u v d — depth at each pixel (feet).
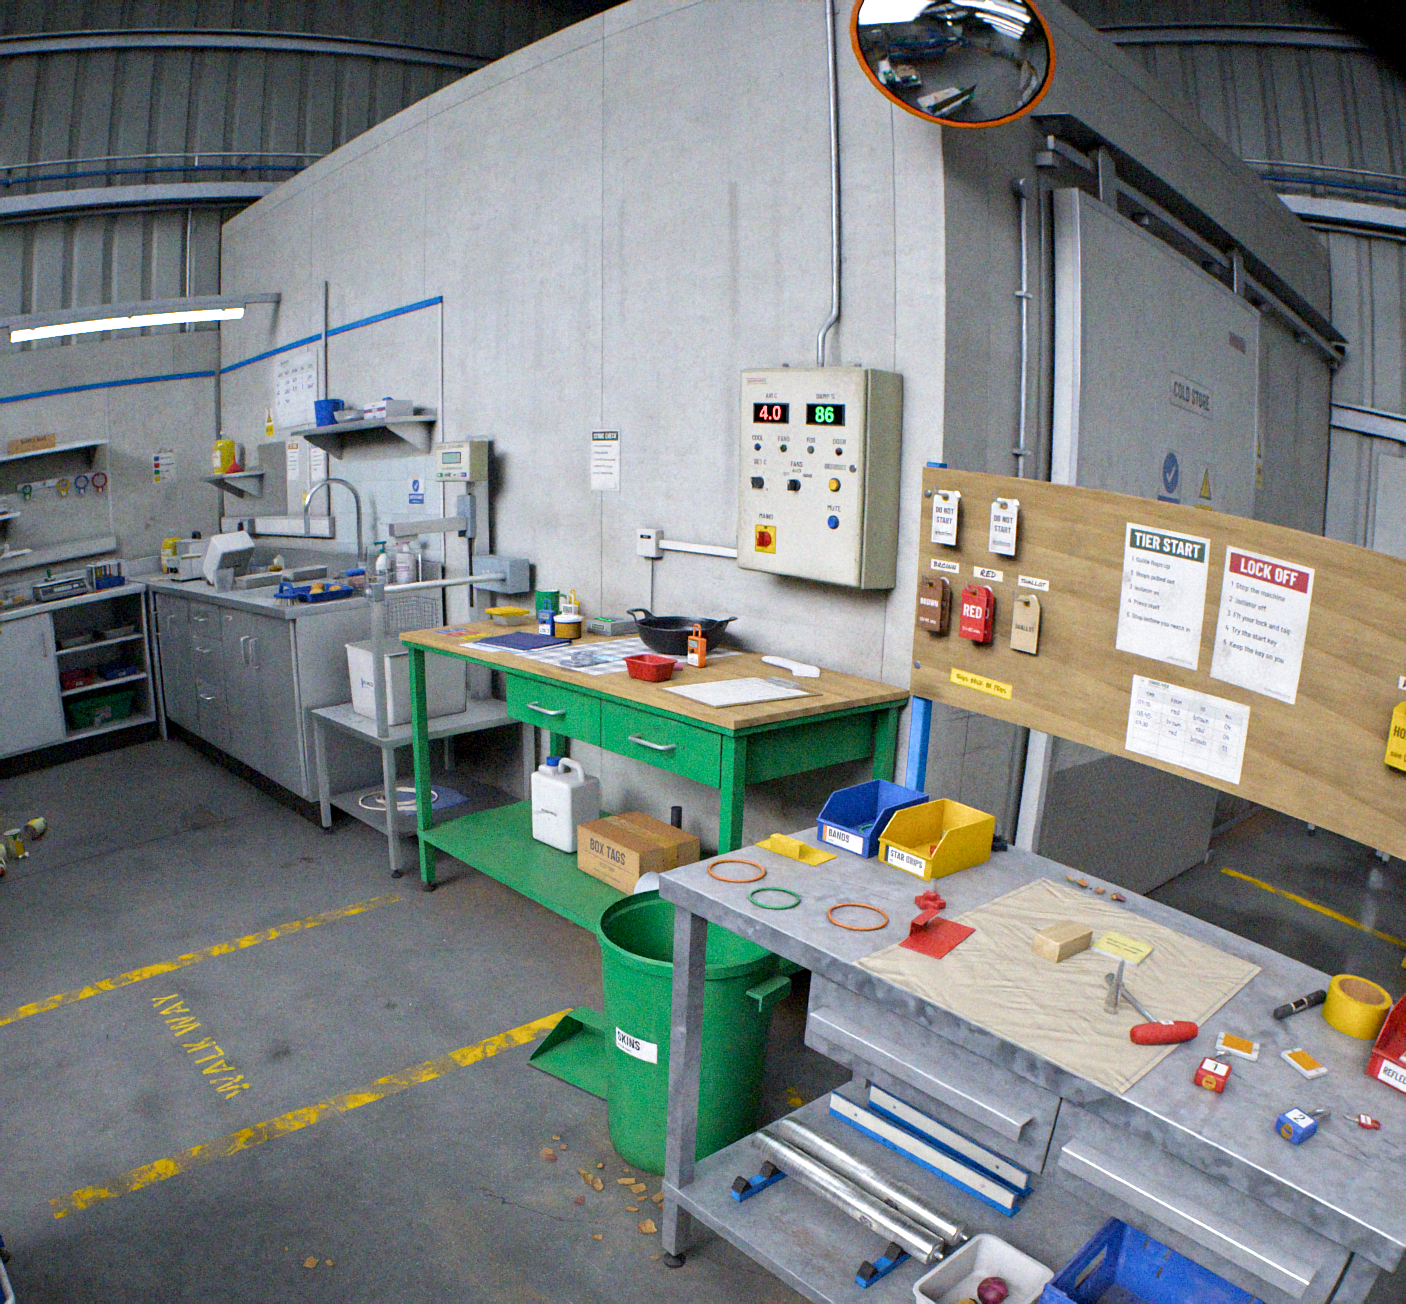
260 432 16.971
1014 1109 4.194
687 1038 5.886
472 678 13.106
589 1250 6.828
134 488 17.849
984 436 7.668
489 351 11.349
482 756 14.039
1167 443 9.000
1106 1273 5.307
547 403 10.862
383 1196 7.278
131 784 15.929
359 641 13.103
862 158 6.749
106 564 16.698
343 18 15.402
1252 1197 3.311
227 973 10.198
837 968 4.725
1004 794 9.666
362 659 12.107
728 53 7.148
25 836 13.756
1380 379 12.164
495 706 12.832
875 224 6.969
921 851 5.834
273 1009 9.577
